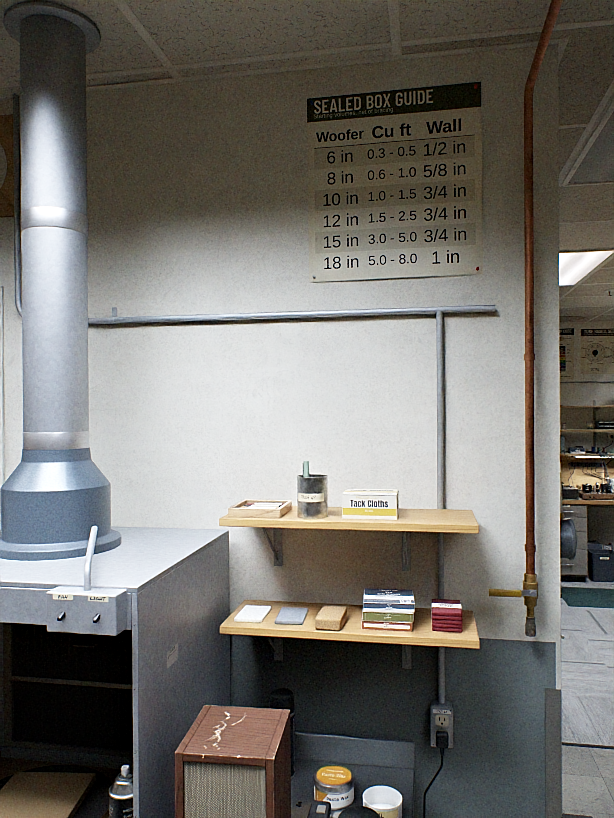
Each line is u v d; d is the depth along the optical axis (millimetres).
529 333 1644
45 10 1505
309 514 1573
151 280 1883
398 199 1749
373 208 1762
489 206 1712
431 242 1735
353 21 1582
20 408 1960
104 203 1907
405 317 1753
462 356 1727
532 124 1642
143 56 1731
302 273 1803
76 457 1555
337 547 1791
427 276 1742
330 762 1755
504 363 1708
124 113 1894
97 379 1915
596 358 7321
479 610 1724
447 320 1734
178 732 1434
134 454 1896
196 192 1856
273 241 1817
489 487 1717
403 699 1761
